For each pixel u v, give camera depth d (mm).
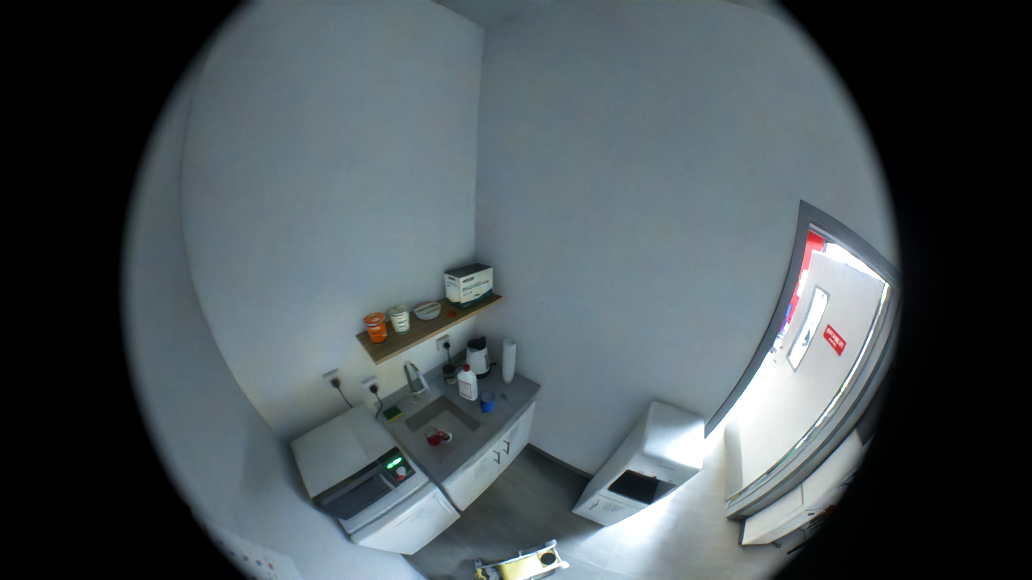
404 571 401
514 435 1244
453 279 1065
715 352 646
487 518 1011
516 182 1015
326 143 510
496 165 1051
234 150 223
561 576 549
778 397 743
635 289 825
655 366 839
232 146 209
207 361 199
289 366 568
